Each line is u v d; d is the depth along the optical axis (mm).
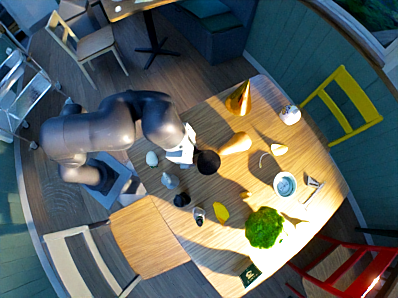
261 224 404
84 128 234
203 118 604
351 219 1238
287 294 1018
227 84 1560
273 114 631
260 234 390
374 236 1053
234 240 488
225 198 527
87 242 506
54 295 727
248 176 553
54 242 358
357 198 1174
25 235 833
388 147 742
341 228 1209
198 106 617
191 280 1038
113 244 1070
